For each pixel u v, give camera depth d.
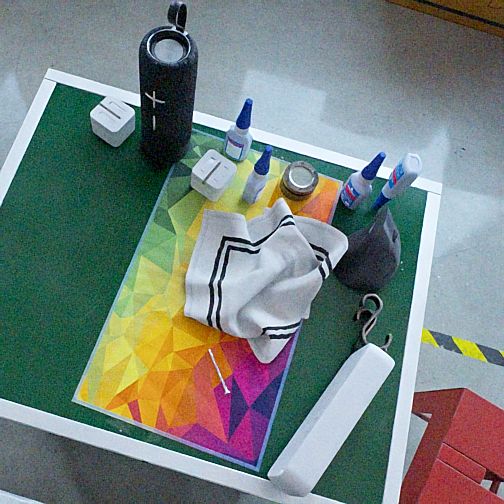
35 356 0.649
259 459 0.631
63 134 0.751
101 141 0.752
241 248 0.705
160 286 0.690
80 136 0.752
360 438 0.649
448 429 0.958
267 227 0.718
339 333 0.689
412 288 0.718
